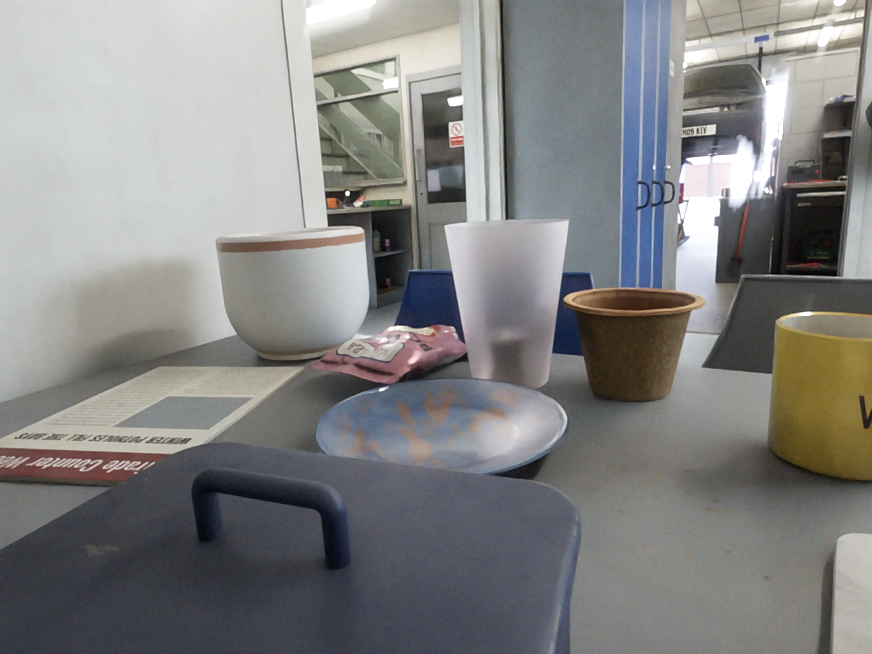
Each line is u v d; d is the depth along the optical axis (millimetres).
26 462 441
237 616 165
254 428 498
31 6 657
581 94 1687
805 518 319
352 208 4644
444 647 149
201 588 178
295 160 1042
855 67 4756
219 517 206
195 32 846
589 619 253
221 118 896
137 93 774
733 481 364
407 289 992
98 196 737
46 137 680
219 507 207
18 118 653
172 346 846
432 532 201
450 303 975
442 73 4798
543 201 1819
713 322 3763
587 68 1663
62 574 189
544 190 1810
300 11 1024
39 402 603
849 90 4809
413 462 405
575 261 1807
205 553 197
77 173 713
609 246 1741
